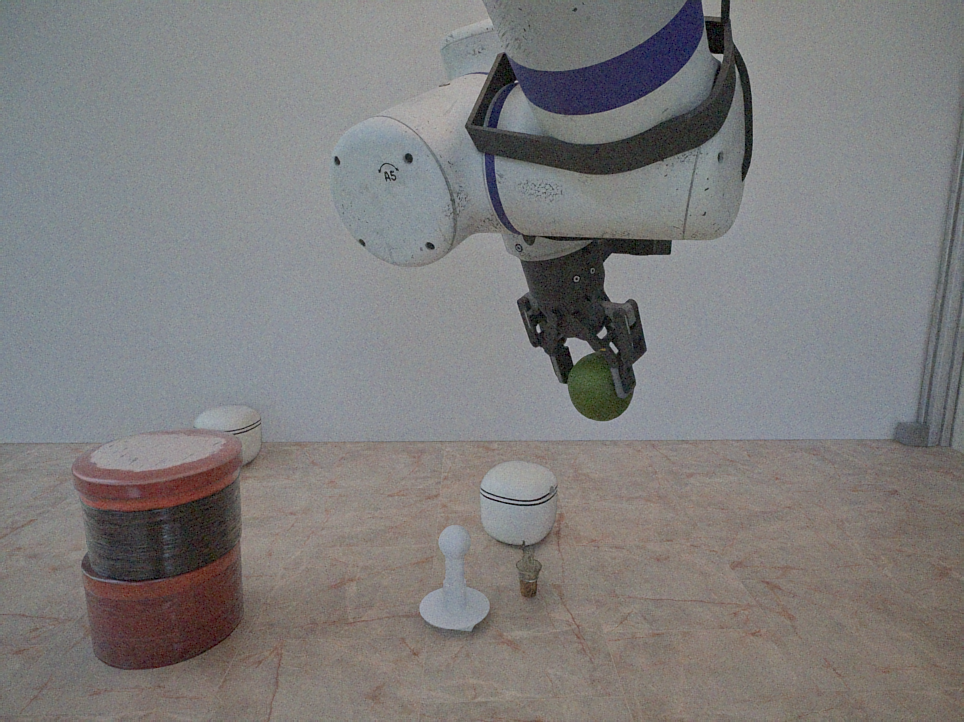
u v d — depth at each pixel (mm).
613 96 306
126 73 1033
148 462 574
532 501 788
